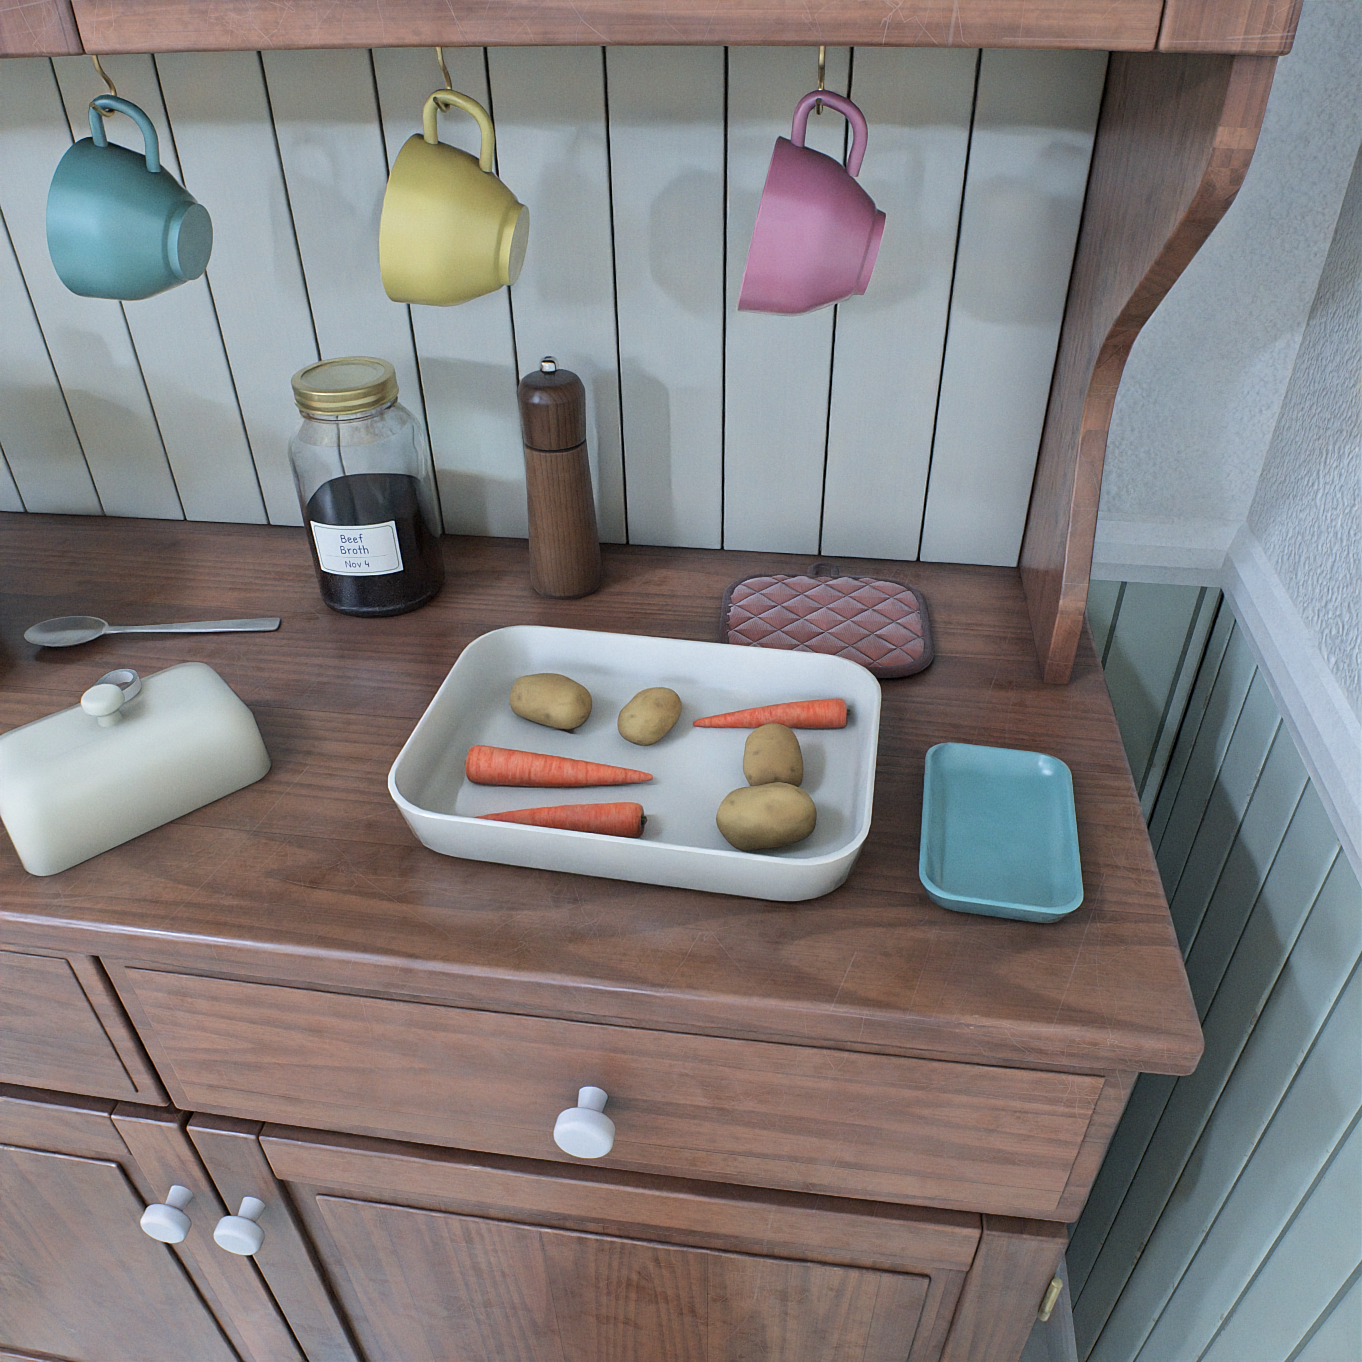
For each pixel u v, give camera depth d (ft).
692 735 2.300
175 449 3.004
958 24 1.407
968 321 2.506
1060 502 2.393
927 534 2.839
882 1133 2.008
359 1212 2.519
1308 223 2.355
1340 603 2.229
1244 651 2.737
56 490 3.141
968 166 2.318
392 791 2.003
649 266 2.535
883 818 2.115
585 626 2.667
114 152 1.932
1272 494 2.618
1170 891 3.160
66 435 3.026
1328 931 2.177
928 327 2.527
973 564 2.877
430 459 2.916
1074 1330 3.744
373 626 2.682
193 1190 2.560
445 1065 2.076
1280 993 2.374
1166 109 1.749
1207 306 2.489
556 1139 1.988
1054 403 2.530
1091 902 1.934
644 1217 2.325
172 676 2.216
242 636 2.656
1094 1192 3.663
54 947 1.972
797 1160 2.100
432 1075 2.103
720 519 2.900
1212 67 1.527
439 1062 2.073
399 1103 2.181
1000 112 2.244
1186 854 3.052
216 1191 2.568
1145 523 2.803
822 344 2.586
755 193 2.408
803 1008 1.774
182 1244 2.806
